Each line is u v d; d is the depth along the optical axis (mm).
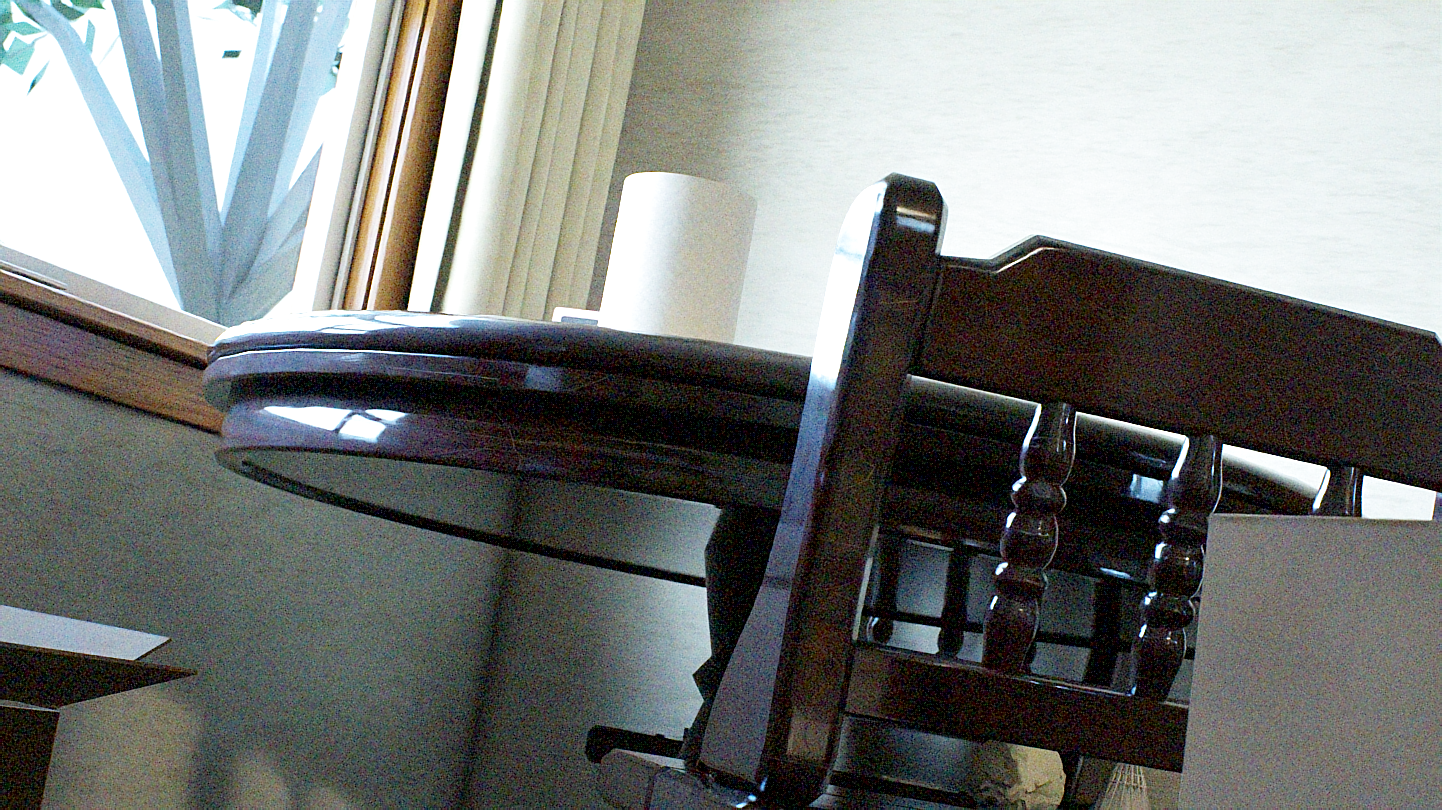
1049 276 1150
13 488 2065
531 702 2849
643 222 1758
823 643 1125
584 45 2742
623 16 2821
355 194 2588
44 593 2117
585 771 2788
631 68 2861
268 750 2473
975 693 1160
